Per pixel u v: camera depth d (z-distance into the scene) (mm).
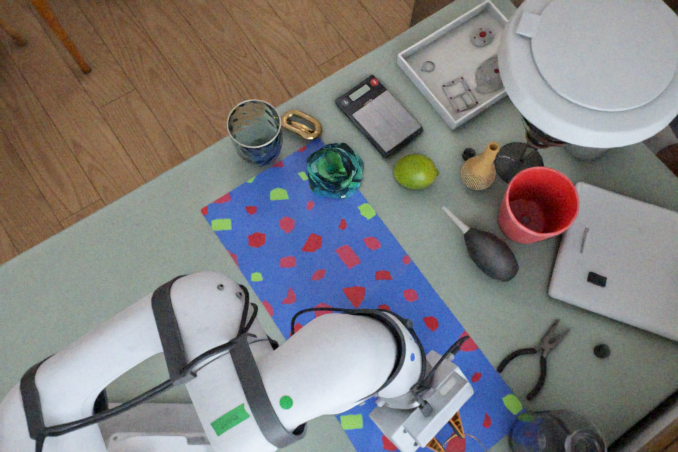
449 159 982
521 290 913
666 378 878
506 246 889
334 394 478
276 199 948
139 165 1933
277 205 945
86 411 584
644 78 529
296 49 2095
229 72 2056
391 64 1038
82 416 576
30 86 2012
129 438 742
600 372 877
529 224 940
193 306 511
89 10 2116
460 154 986
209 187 952
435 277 916
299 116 982
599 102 520
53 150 1940
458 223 912
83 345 539
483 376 869
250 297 896
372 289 903
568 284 896
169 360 499
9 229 1850
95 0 2131
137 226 927
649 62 534
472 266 923
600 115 522
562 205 897
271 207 943
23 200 1882
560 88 524
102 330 536
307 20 2136
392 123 978
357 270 914
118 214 933
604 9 551
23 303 884
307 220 938
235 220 935
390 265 918
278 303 894
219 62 2068
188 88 2030
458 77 1029
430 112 1010
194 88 2031
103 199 1891
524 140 998
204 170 962
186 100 2015
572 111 523
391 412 753
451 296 907
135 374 856
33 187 1897
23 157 1928
